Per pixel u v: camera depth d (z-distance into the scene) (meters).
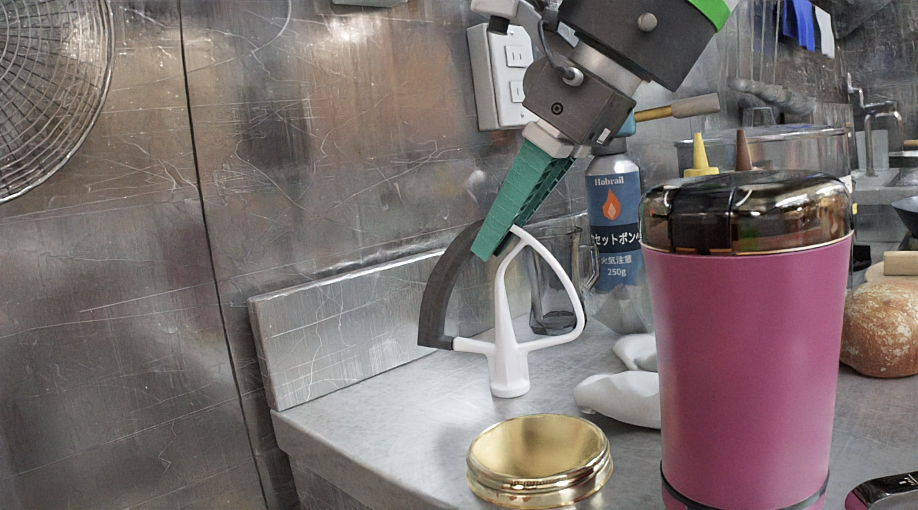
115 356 0.412
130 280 0.421
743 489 0.221
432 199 0.631
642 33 0.334
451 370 0.528
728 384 0.218
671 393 0.245
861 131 2.260
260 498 0.493
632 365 0.456
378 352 0.536
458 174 0.657
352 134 0.561
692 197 0.217
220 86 0.469
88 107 0.396
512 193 0.410
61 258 0.385
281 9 0.505
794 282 0.200
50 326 0.379
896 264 0.692
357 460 0.378
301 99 0.523
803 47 1.717
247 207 0.489
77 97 0.370
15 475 0.355
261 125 0.497
